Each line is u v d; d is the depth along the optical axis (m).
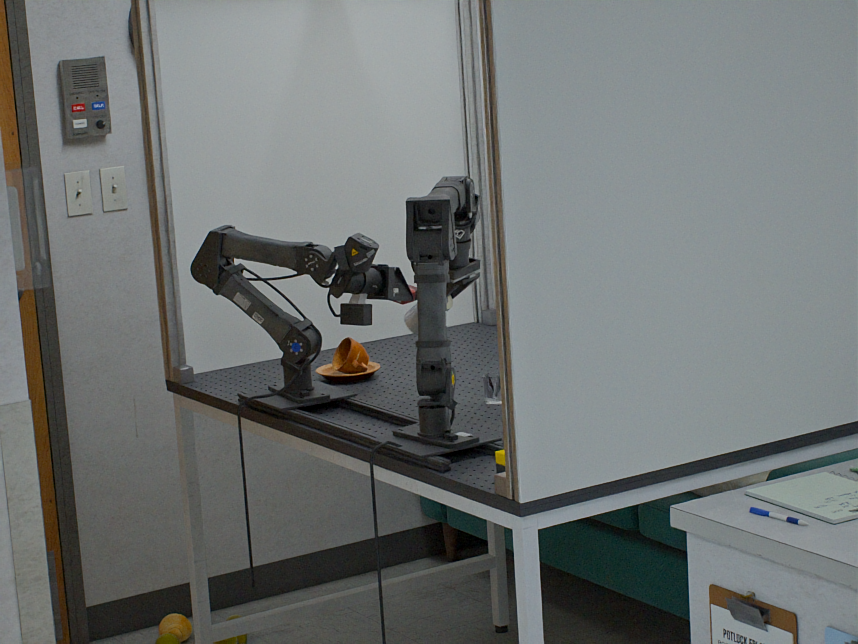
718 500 3.681
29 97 5.203
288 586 5.818
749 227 3.767
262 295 4.404
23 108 5.198
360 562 5.938
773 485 3.722
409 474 3.881
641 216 3.626
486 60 3.441
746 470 3.863
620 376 3.647
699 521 3.599
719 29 3.667
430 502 5.912
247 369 4.836
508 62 3.428
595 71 3.529
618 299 3.622
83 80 5.261
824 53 3.812
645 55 3.584
